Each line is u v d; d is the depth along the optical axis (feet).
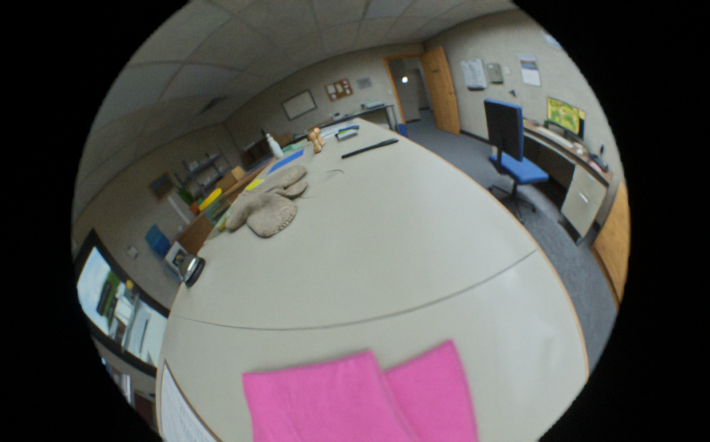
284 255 0.608
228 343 0.375
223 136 8.916
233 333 0.404
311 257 0.547
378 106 8.681
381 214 0.577
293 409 0.183
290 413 0.175
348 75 8.055
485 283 0.276
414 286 0.352
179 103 2.444
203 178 7.043
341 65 7.449
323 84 8.421
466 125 7.818
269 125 10.012
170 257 3.699
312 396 0.203
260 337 0.373
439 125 10.330
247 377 0.227
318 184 0.996
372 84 8.598
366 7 1.787
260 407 0.174
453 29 2.514
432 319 0.282
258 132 10.210
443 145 8.056
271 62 4.512
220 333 0.414
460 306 0.273
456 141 8.027
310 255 0.556
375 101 8.879
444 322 0.266
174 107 2.356
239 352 0.344
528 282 0.212
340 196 0.776
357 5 1.635
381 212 0.584
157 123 2.073
